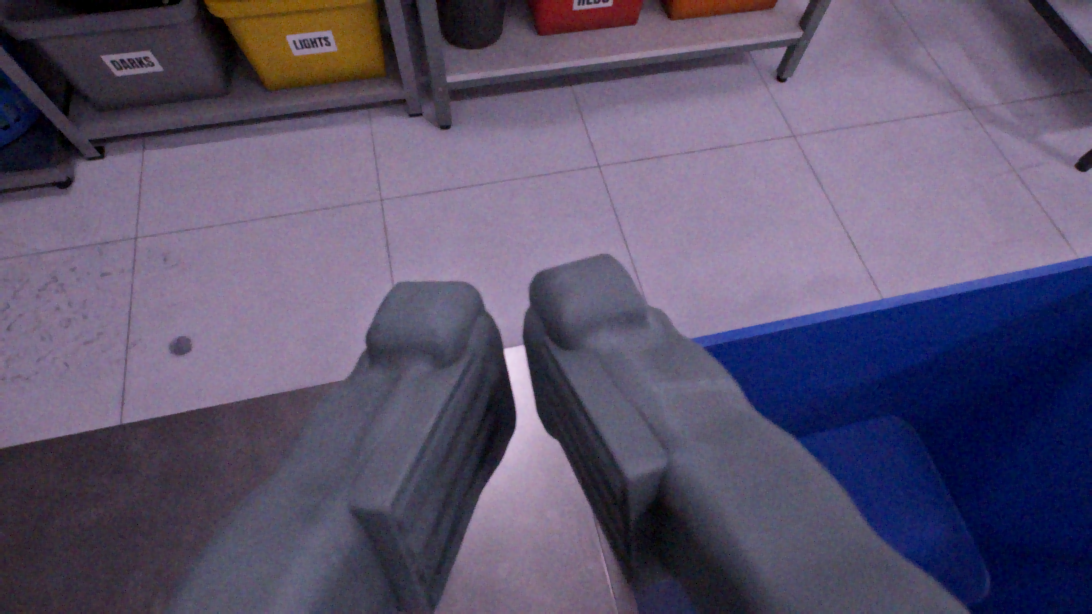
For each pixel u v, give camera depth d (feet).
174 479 1.605
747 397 2.875
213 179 5.242
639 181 5.494
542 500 1.633
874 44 6.543
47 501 1.563
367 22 4.893
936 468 3.934
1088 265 2.423
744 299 4.986
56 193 5.086
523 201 5.319
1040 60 6.575
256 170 5.312
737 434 0.225
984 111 6.162
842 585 0.171
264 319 4.665
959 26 6.764
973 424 3.609
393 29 4.833
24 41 5.443
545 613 1.508
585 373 0.259
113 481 1.594
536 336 0.290
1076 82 6.443
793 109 6.023
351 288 4.830
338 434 0.253
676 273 5.065
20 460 1.605
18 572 1.485
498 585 1.531
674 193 5.453
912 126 6.007
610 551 4.034
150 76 4.880
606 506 0.245
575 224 5.237
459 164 5.468
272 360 4.516
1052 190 5.722
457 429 0.269
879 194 5.581
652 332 0.284
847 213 5.458
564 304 0.272
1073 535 3.124
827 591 0.170
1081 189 5.748
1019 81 6.400
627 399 0.242
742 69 6.248
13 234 4.884
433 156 5.494
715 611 0.204
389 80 5.450
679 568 0.225
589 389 0.250
